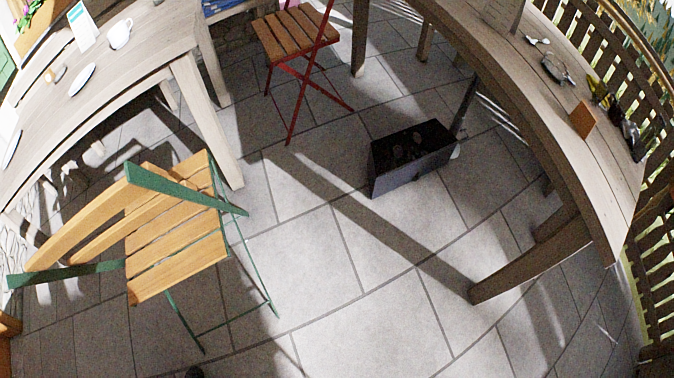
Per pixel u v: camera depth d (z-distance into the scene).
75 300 0.881
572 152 0.383
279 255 1.069
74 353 0.744
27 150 0.421
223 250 0.601
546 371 0.780
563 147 0.387
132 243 0.597
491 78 0.600
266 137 1.346
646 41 0.421
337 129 1.365
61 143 0.521
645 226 0.695
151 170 0.285
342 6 2.014
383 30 1.831
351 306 0.979
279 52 0.949
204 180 0.690
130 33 0.626
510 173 1.256
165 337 0.883
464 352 0.877
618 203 0.329
